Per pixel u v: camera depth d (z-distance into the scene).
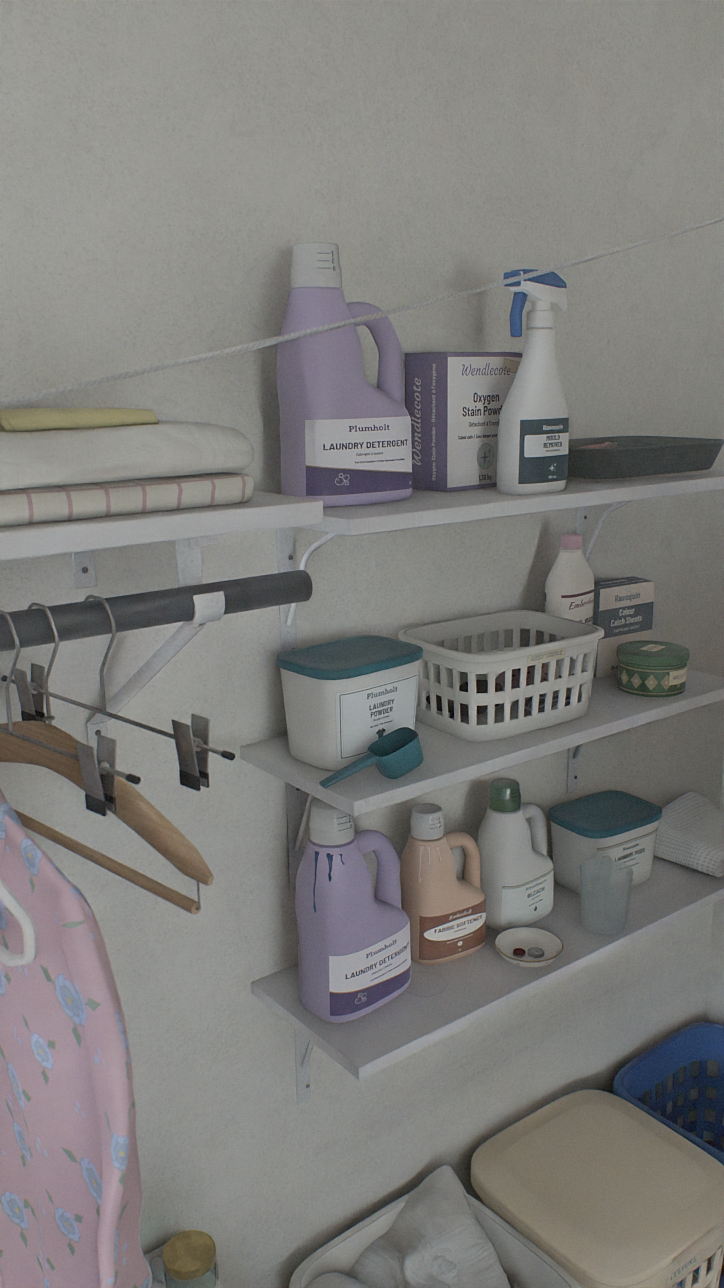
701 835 1.861
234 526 0.976
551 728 1.439
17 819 0.811
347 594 1.451
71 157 1.119
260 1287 1.601
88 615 0.928
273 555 1.367
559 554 1.580
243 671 1.373
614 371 1.690
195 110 1.191
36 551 0.868
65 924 0.755
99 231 1.152
